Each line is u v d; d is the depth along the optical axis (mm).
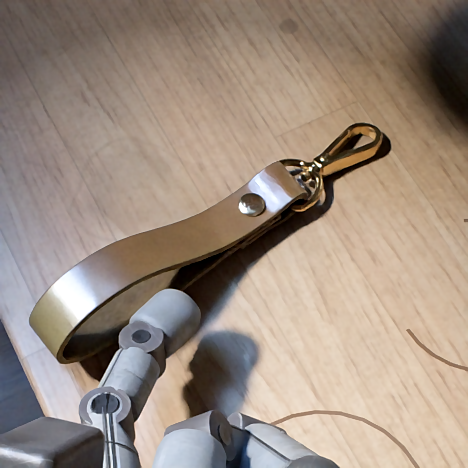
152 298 331
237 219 367
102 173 394
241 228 365
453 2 417
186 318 328
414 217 378
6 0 431
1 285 376
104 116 404
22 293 374
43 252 381
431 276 368
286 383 354
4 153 400
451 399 348
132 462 286
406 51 409
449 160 387
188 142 397
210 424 261
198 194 387
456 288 365
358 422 347
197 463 246
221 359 359
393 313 363
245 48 414
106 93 409
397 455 342
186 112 403
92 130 402
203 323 365
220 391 354
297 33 416
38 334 343
